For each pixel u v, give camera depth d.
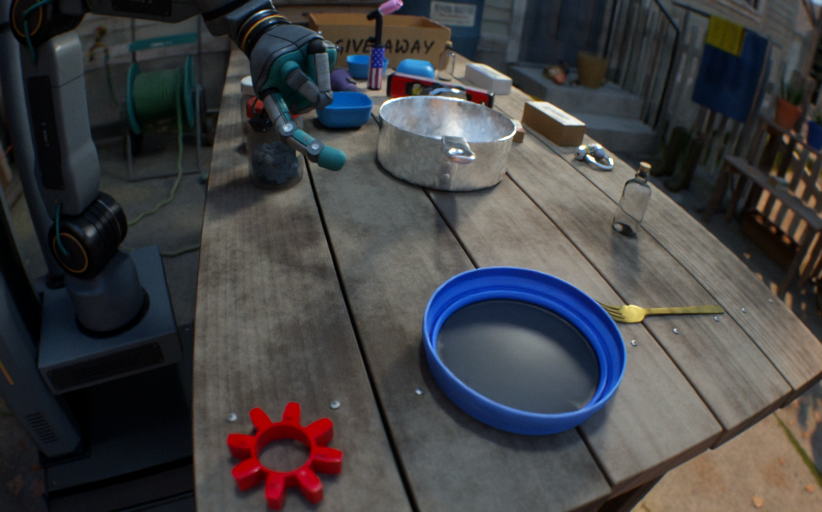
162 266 0.930
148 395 0.958
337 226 0.560
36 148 0.570
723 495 1.081
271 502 0.272
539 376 0.391
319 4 2.467
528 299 0.469
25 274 0.719
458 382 0.343
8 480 0.899
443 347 0.415
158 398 0.957
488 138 0.760
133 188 2.217
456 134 0.793
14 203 2.040
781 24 3.878
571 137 0.853
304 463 0.314
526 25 3.422
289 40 0.420
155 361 0.795
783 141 2.333
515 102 1.066
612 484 0.315
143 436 0.871
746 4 3.573
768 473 1.123
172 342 0.796
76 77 0.549
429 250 0.537
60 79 0.513
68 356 0.696
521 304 0.471
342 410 0.355
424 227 0.574
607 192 0.716
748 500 1.053
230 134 0.771
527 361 0.404
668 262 0.568
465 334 0.428
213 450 0.311
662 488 1.123
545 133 0.885
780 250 2.177
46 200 0.621
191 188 2.244
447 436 0.344
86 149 0.620
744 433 1.267
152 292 0.857
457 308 0.451
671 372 0.408
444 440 0.341
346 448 0.328
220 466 0.302
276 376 0.375
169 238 1.887
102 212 0.686
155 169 2.400
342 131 0.806
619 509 0.747
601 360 0.405
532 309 0.465
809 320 1.805
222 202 0.586
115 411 0.906
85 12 0.464
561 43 3.588
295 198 0.606
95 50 2.567
